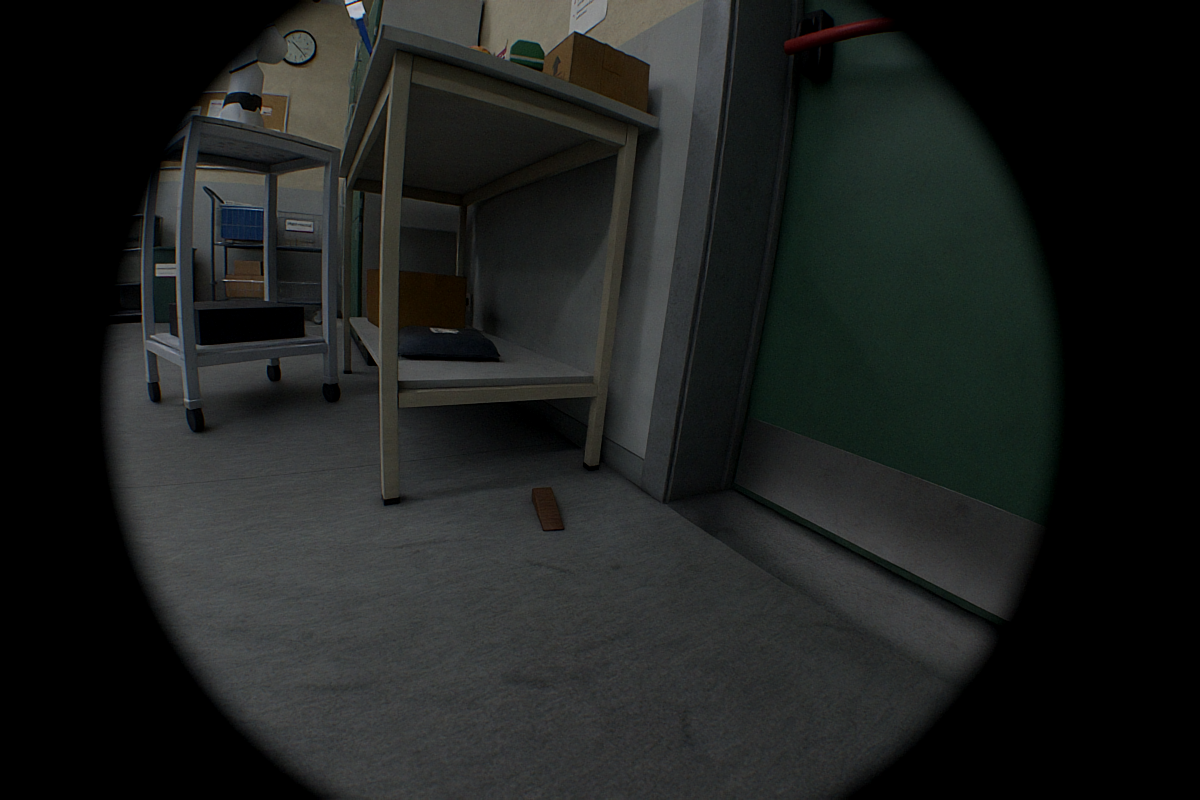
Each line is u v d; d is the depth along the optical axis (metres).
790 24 0.796
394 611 0.557
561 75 0.822
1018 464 0.566
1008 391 0.579
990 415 0.604
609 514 0.885
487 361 1.086
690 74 0.835
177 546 0.588
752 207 0.863
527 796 0.346
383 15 1.601
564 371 1.063
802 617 0.623
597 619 0.591
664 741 0.416
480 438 1.232
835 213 0.805
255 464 0.904
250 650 0.445
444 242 2.032
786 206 0.894
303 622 0.508
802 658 0.540
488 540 0.750
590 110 0.841
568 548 0.753
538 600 0.617
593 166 1.146
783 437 0.932
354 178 1.425
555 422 1.366
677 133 0.880
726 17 0.724
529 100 0.770
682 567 0.731
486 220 1.837
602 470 1.101
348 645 0.488
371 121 0.918
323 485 0.862
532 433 1.320
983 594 0.600
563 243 1.297
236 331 1.134
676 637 0.569
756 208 0.871
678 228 0.875
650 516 0.895
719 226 0.825
